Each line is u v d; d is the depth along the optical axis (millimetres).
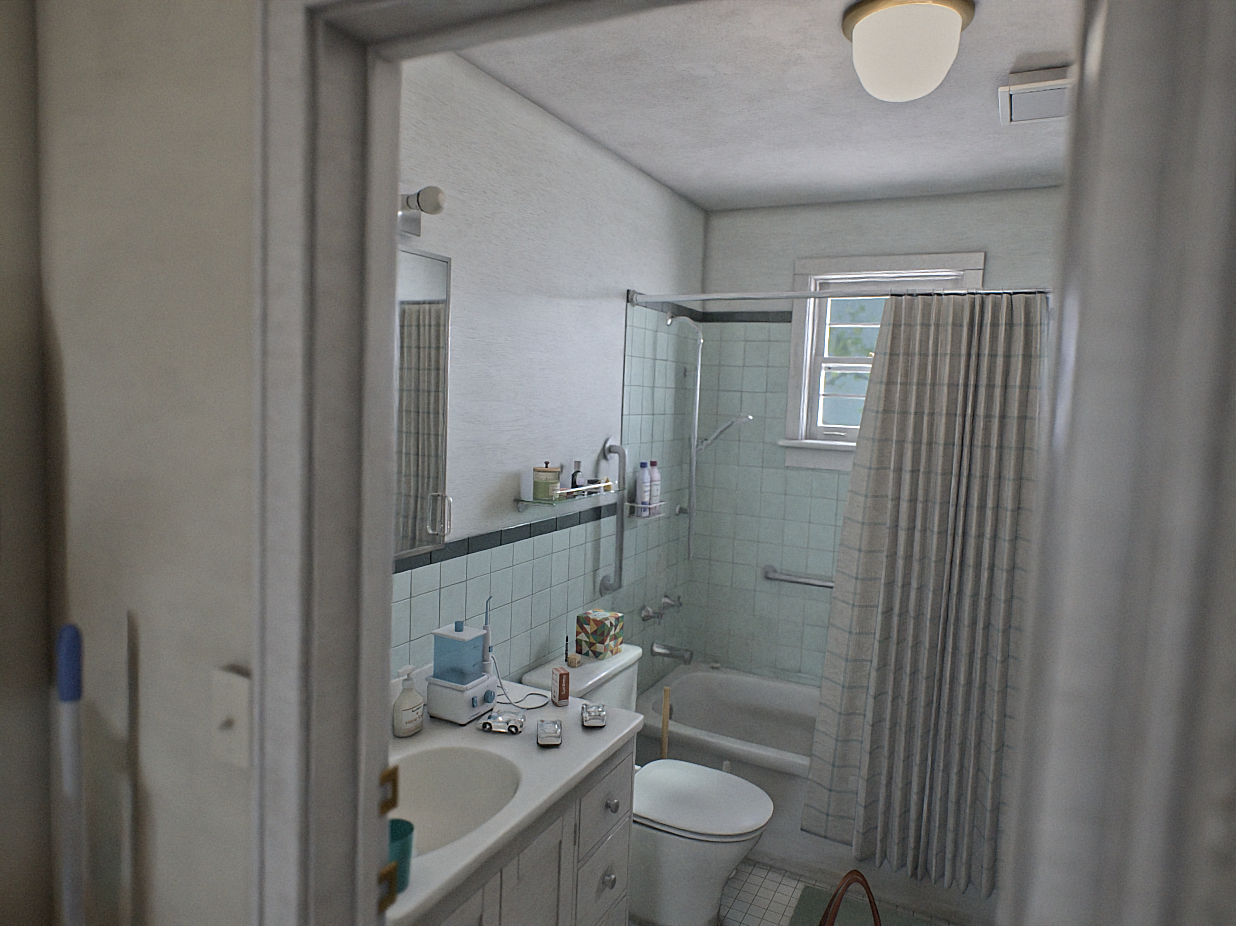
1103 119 539
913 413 2405
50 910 1242
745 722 3447
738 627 3539
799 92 2099
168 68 1010
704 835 2183
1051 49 1789
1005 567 2317
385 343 998
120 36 1051
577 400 2608
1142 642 493
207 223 992
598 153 2612
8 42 1107
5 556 1151
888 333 2426
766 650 3485
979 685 2353
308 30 879
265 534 944
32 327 1160
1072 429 559
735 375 3482
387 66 967
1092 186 551
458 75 1961
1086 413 552
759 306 3422
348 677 998
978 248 3020
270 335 922
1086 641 560
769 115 2279
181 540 1049
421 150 1863
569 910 1729
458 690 1862
